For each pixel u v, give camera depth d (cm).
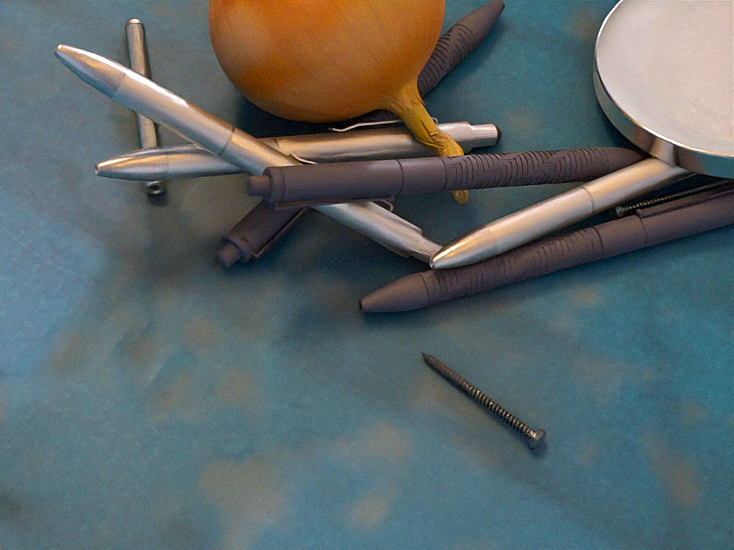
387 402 52.2
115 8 59.3
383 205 54.3
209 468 50.8
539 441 51.4
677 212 55.1
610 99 56.4
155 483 50.4
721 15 58.7
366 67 52.4
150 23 59.1
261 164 52.3
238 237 53.6
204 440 51.2
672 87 56.5
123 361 52.4
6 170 55.7
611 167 55.7
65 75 57.7
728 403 52.9
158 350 52.7
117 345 52.7
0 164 55.8
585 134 57.8
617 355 53.6
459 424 52.0
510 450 51.7
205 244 54.7
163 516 49.9
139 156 52.0
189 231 54.9
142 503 50.1
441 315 53.9
